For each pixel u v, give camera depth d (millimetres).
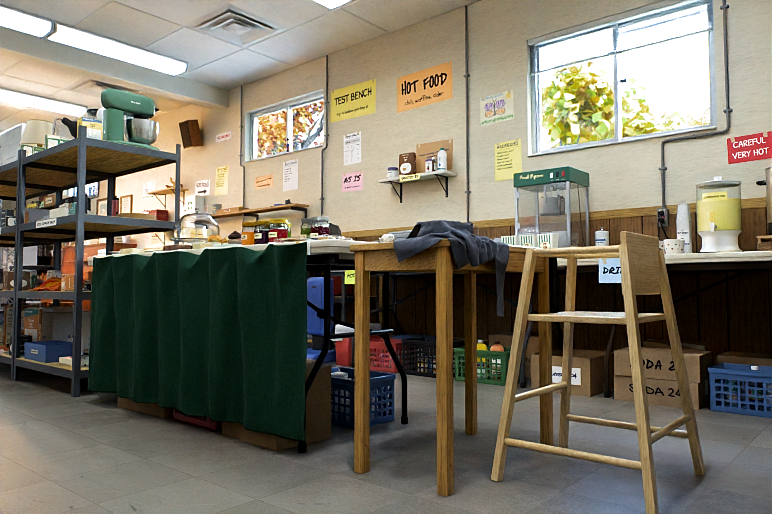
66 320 4137
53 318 4075
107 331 2945
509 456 2088
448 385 1710
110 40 5287
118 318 2840
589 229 3992
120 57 5501
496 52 4511
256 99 6393
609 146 3931
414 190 4963
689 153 3616
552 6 4232
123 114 3598
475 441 2291
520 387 3510
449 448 1702
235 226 6543
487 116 4535
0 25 5027
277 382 2100
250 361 2189
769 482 1809
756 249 3369
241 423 2281
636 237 1752
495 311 4425
